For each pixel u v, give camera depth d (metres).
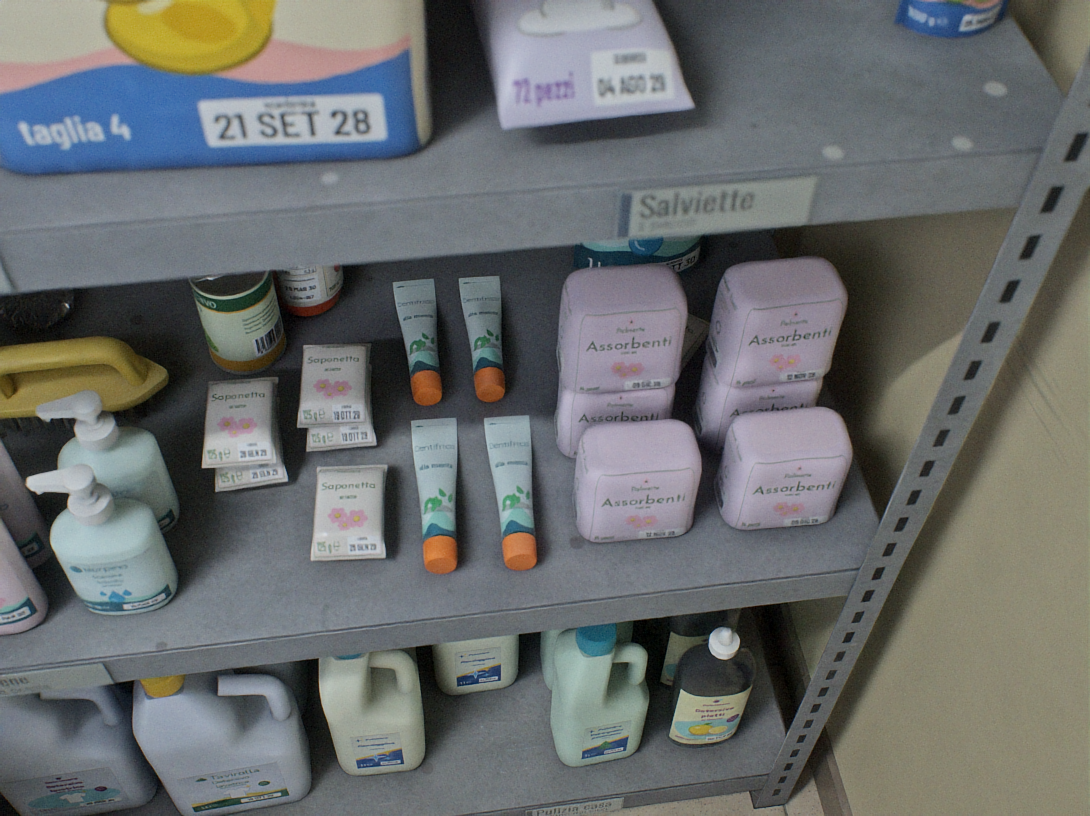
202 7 0.567
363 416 1.045
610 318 0.940
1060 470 0.850
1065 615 0.862
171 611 0.977
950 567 1.044
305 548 1.017
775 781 1.375
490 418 1.108
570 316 0.947
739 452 0.980
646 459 0.965
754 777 1.364
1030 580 0.907
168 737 1.154
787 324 0.958
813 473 0.980
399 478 1.064
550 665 1.369
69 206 0.621
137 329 1.170
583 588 0.998
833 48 0.721
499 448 1.080
